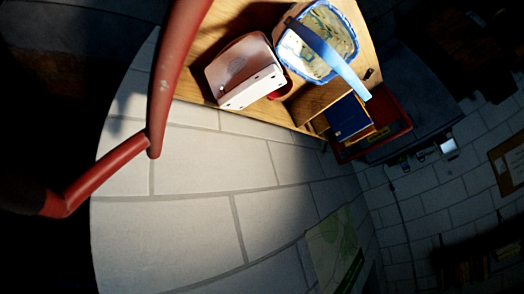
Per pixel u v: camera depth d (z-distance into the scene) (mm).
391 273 976
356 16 261
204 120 478
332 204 812
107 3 255
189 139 411
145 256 208
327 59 153
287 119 525
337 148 732
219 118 531
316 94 484
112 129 255
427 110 691
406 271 870
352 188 1187
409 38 719
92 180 84
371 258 910
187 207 325
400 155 967
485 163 488
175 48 70
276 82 290
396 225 1065
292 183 648
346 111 499
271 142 679
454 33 353
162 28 58
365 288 914
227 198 412
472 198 556
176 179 336
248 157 542
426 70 659
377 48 946
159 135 144
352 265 676
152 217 258
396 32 777
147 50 407
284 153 708
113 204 208
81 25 246
